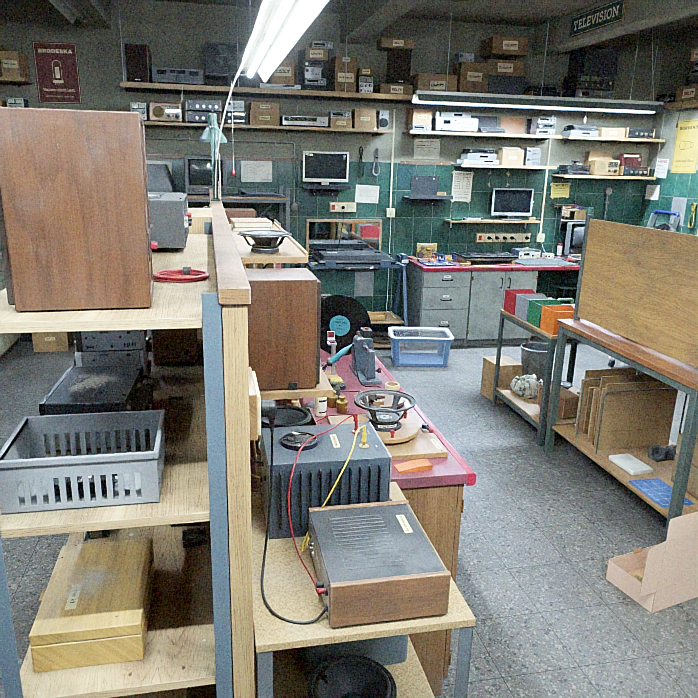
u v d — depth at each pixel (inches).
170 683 48.13
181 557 63.10
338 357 105.13
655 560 101.29
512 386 185.78
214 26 230.11
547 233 277.36
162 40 228.09
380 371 108.54
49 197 39.53
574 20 224.56
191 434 57.40
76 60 224.47
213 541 45.44
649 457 143.72
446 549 81.13
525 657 94.82
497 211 265.08
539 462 157.20
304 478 61.06
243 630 48.02
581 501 139.39
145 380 64.36
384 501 63.49
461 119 245.84
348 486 62.23
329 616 50.48
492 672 91.87
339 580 50.05
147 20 225.46
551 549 121.68
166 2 225.09
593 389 152.57
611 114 268.25
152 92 231.14
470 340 257.34
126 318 40.30
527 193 265.49
